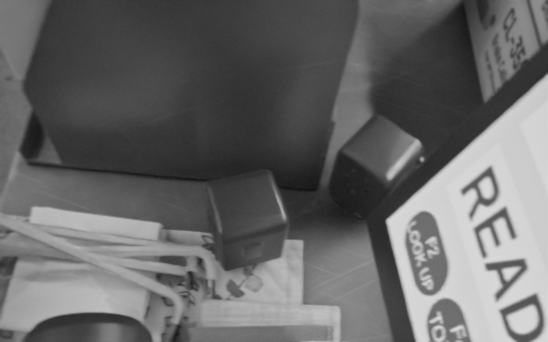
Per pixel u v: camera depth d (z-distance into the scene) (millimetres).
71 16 269
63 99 329
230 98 319
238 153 372
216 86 310
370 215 302
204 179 407
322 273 388
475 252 221
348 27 265
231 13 261
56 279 354
